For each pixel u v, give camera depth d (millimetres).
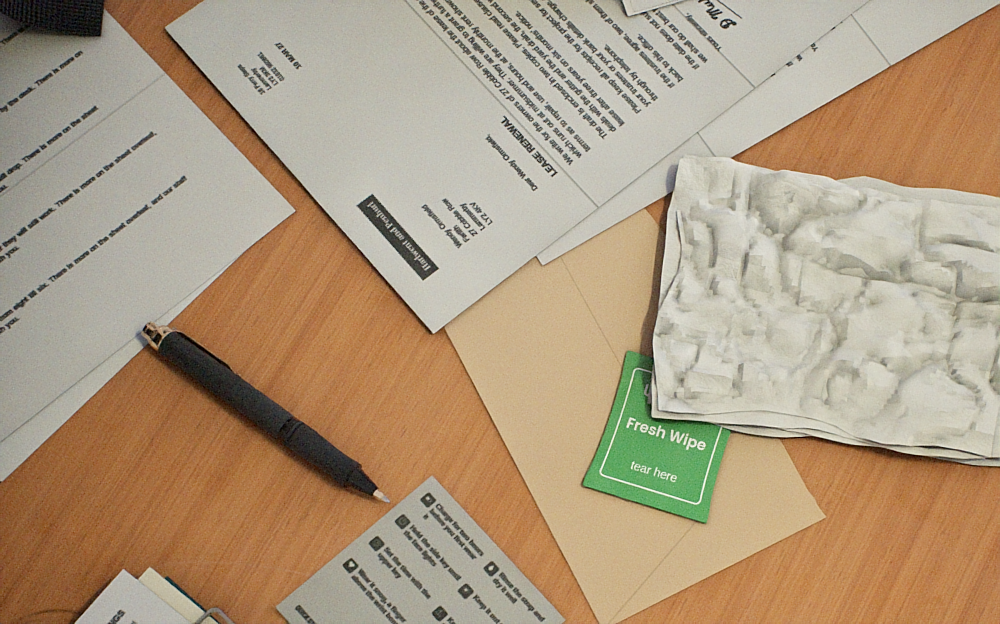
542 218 897
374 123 915
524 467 858
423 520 849
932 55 930
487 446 862
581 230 896
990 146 913
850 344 866
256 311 885
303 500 853
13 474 858
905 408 853
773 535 847
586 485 853
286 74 924
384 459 860
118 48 931
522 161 908
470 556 843
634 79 923
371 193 902
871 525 849
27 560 844
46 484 856
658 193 903
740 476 856
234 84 922
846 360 858
